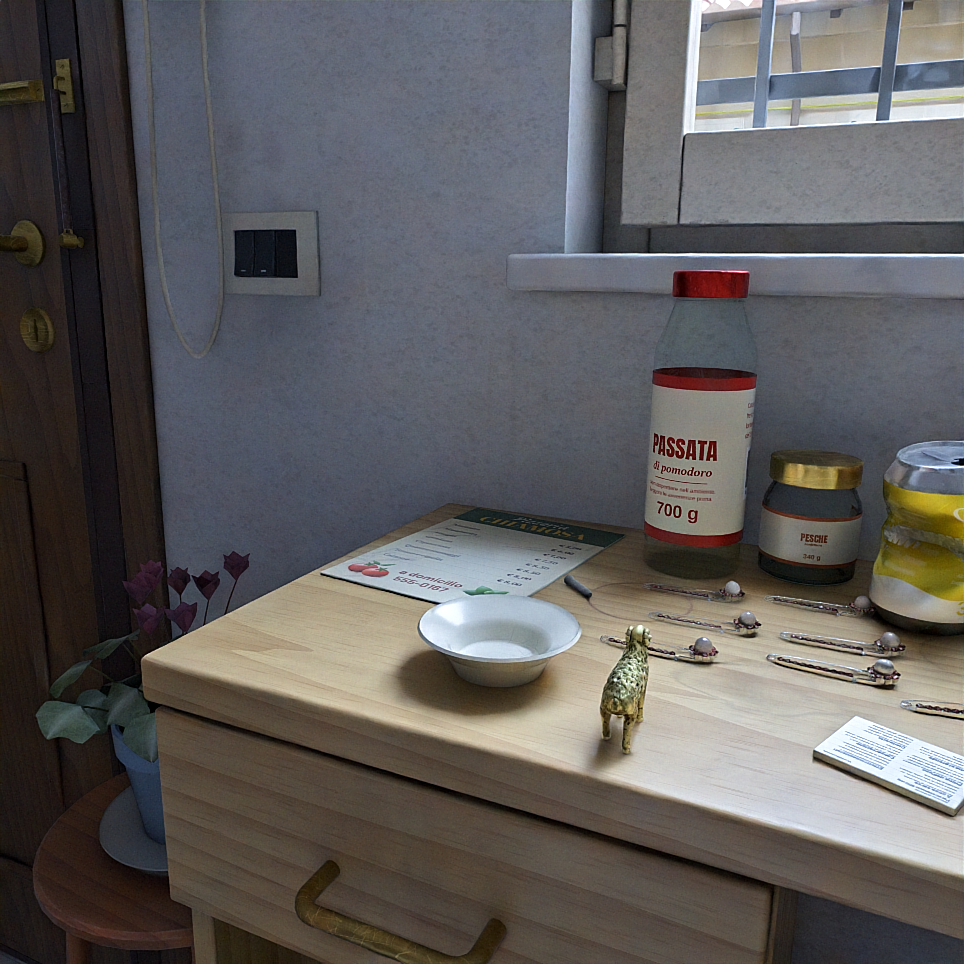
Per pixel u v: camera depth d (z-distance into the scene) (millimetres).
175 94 852
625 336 707
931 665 479
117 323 930
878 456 643
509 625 493
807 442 663
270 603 556
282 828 458
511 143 715
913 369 621
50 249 952
